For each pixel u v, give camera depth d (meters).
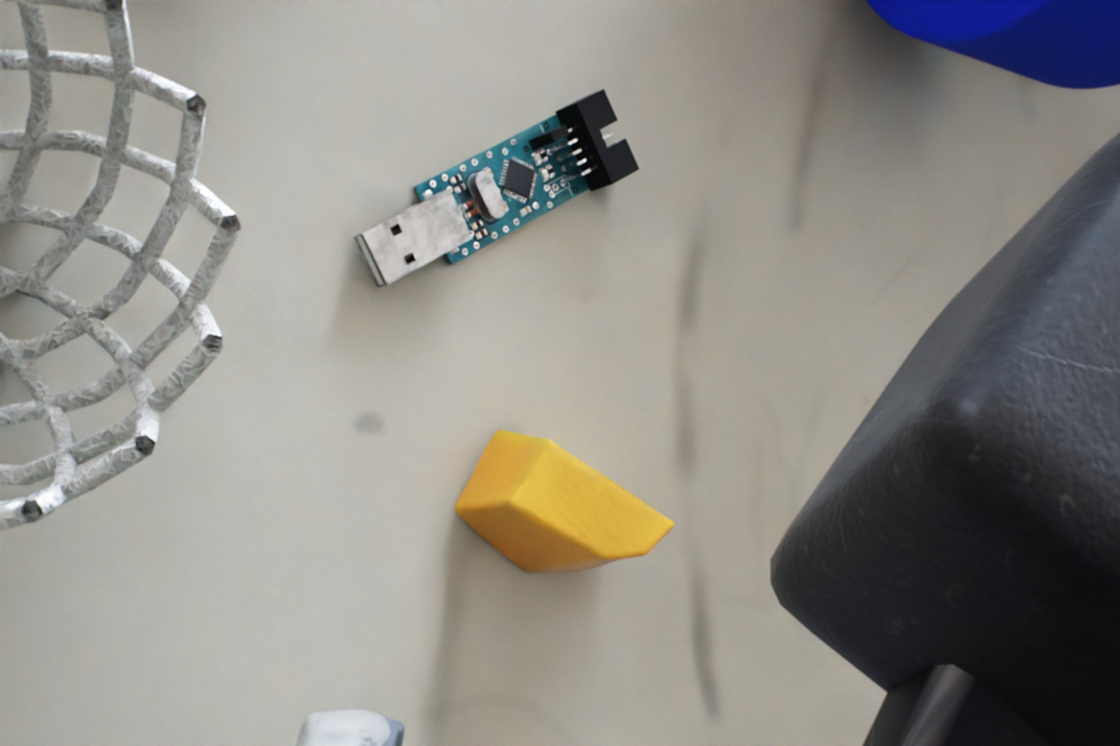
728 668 0.412
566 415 0.393
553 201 0.394
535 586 0.384
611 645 0.394
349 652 0.357
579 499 0.363
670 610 0.404
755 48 0.436
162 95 0.277
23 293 0.323
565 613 0.388
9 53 0.303
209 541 0.342
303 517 0.354
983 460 0.072
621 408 0.402
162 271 0.299
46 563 0.324
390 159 0.374
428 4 0.383
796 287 0.436
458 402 0.377
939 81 0.472
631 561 0.399
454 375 0.377
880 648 0.086
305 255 0.360
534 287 0.391
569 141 0.394
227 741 0.341
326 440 0.359
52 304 0.322
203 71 0.351
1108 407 0.073
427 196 0.374
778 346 0.431
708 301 0.419
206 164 0.350
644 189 0.412
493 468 0.371
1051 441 0.072
